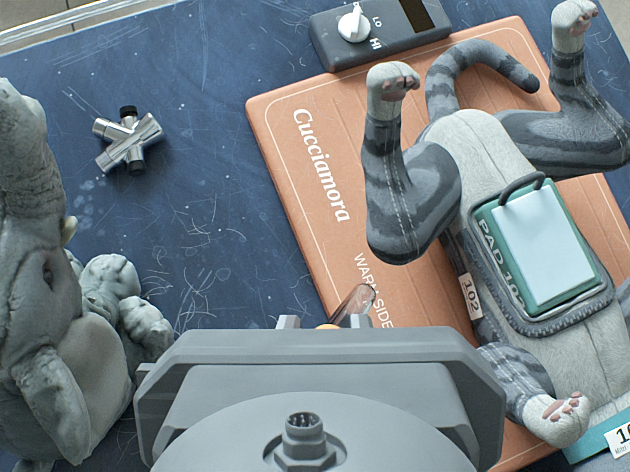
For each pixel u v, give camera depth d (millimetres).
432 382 182
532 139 502
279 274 573
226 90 611
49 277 373
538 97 611
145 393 202
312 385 183
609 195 592
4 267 347
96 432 414
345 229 570
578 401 372
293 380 187
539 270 463
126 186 584
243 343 209
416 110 600
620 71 642
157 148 594
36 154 341
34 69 606
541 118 507
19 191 353
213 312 563
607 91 636
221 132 601
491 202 476
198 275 569
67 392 362
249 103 593
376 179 461
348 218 572
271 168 583
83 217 575
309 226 568
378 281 561
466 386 197
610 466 436
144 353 503
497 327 482
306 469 112
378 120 440
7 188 348
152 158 591
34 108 336
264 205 587
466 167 499
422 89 605
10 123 321
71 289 393
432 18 606
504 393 199
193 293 565
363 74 605
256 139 592
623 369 454
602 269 479
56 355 370
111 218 576
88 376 412
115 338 437
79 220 574
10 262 350
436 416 163
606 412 449
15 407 403
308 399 136
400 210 453
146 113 574
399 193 457
